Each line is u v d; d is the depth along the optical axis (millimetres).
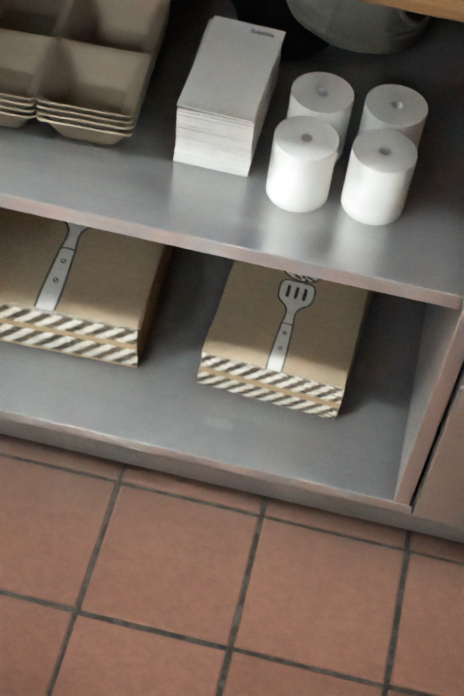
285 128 1383
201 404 1710
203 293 1833
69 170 1425
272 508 1760
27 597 1647
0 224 1767
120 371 1732
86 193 1405
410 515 1728
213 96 1405
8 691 1562
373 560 1723
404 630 1662
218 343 1689
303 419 1710
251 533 1732
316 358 1688
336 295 1761
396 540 1746
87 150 1448
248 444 1676
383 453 1687
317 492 1734
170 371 1740
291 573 1699
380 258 1384
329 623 1659
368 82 1568
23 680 1573
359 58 1595
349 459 1676
